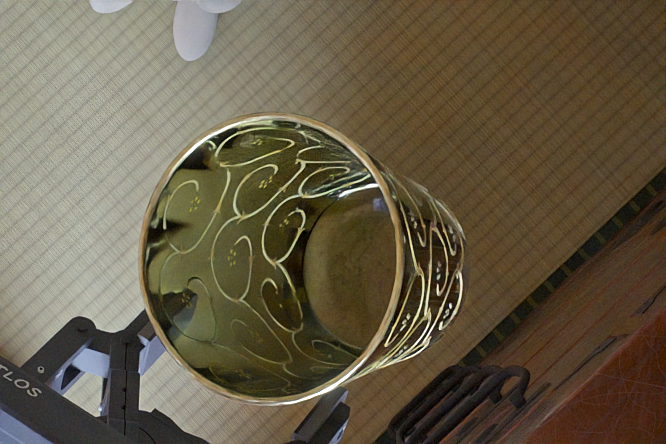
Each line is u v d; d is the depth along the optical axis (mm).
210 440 1975
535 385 1290
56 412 648
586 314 1443
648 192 1992
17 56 2004
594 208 1991
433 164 1995
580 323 1419
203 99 2000
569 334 1414
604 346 1145
